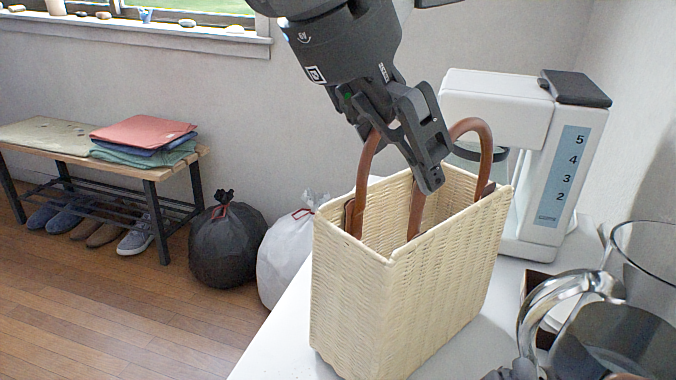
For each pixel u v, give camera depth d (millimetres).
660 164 575
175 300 1568
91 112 1940
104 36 1701
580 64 1138
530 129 542
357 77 266
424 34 1302
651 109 638
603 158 809
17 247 1817
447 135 276
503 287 581
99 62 1789
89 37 1729
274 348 475
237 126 1699
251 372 446
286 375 445
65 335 1406
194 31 1532
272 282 1424
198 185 1852
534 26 1194
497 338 500
